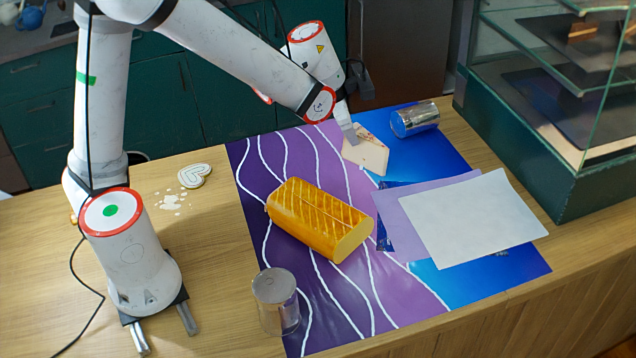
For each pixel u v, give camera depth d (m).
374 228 1.061
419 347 1.014
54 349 0.859
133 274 0.831
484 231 1.035
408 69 2.648
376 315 0.901
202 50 0.721
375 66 2.573
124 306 0.876
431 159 1.220
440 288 0.937
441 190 1.134
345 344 0.861
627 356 1.690
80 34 0.739
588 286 1.130
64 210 1.146
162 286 0.885
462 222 1.058
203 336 0.883
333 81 1.044
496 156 1.219
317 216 1.015
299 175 1.198
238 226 1.085
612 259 0.976
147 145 2.509
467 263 0.977
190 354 0.855
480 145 1.254
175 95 2.376
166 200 1.156
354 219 1.002
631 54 0.972
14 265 1.017
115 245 0.775
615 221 1.032
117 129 0.838
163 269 0.888
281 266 0.997
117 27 0.722
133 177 1.225
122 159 0.883
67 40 1.994
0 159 2.282
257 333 0.885
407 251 1.008
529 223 1.046
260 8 2.219
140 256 0.819
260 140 1.299
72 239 1.074
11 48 1.980
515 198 1.105
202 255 1.028
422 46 2.575
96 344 0.870
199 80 2.365
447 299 0.917
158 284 0.877
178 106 2.421
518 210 1.077
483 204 1.094
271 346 0.864
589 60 0.947
